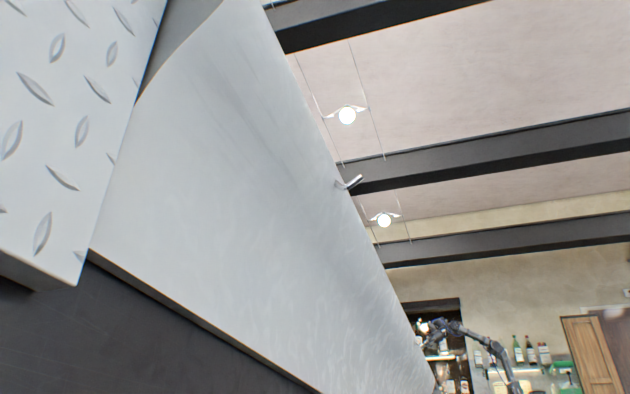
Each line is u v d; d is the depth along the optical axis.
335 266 0.632
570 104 4.015
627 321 4.388
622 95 3.913
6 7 0.210
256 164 0.427
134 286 0.301
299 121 0.456
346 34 2.247
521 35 3.426
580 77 3.756
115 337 0.278
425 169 3.202
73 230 0.227
